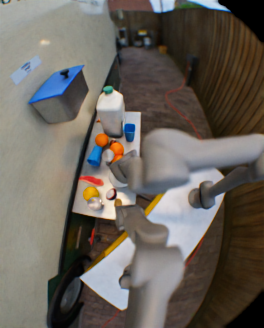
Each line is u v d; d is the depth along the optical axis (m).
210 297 0.397
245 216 0.536
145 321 0.054
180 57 1.789
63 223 0.540
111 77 1.211
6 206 0.242
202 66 1.085
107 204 0.583
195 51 1.080
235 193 0.755
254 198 0.468
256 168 0.102
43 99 0.255
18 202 0.287
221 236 0.787
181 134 0.136
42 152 0.387
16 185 0.282
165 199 0.529
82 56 0.512
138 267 0.114
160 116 1.512
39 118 0.346
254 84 0.293
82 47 0.480
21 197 0.300
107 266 0.447
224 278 0.417
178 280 0.091
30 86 0.270
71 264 0.597
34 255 0.319
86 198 0.541
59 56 0.343
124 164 0.330
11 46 0.135
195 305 0.455
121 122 0.617
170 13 0.997
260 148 0.071
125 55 2.763
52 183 0.457
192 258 0.793
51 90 0.260
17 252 0.247
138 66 2.266
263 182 0.383
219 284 0.424
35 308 0.197
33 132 0.332
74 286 0.733
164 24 1.778
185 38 1.166
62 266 0.476
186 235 0.438
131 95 1.783
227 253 0.590
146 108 1.609
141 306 0.079
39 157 0.374
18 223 0.277
